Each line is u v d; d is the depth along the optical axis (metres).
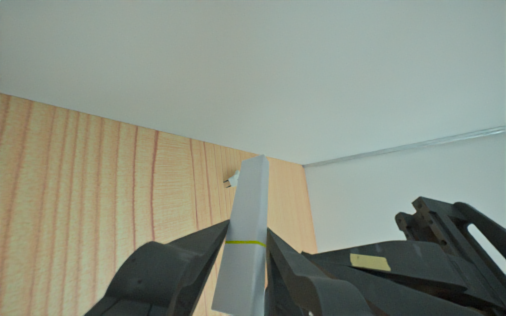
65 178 0.199
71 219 0.196
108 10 0.109
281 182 0.679
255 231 0.097
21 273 0.162
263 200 0.116
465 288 0.064
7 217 0.162
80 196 0.206
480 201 0.513
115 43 0.131
